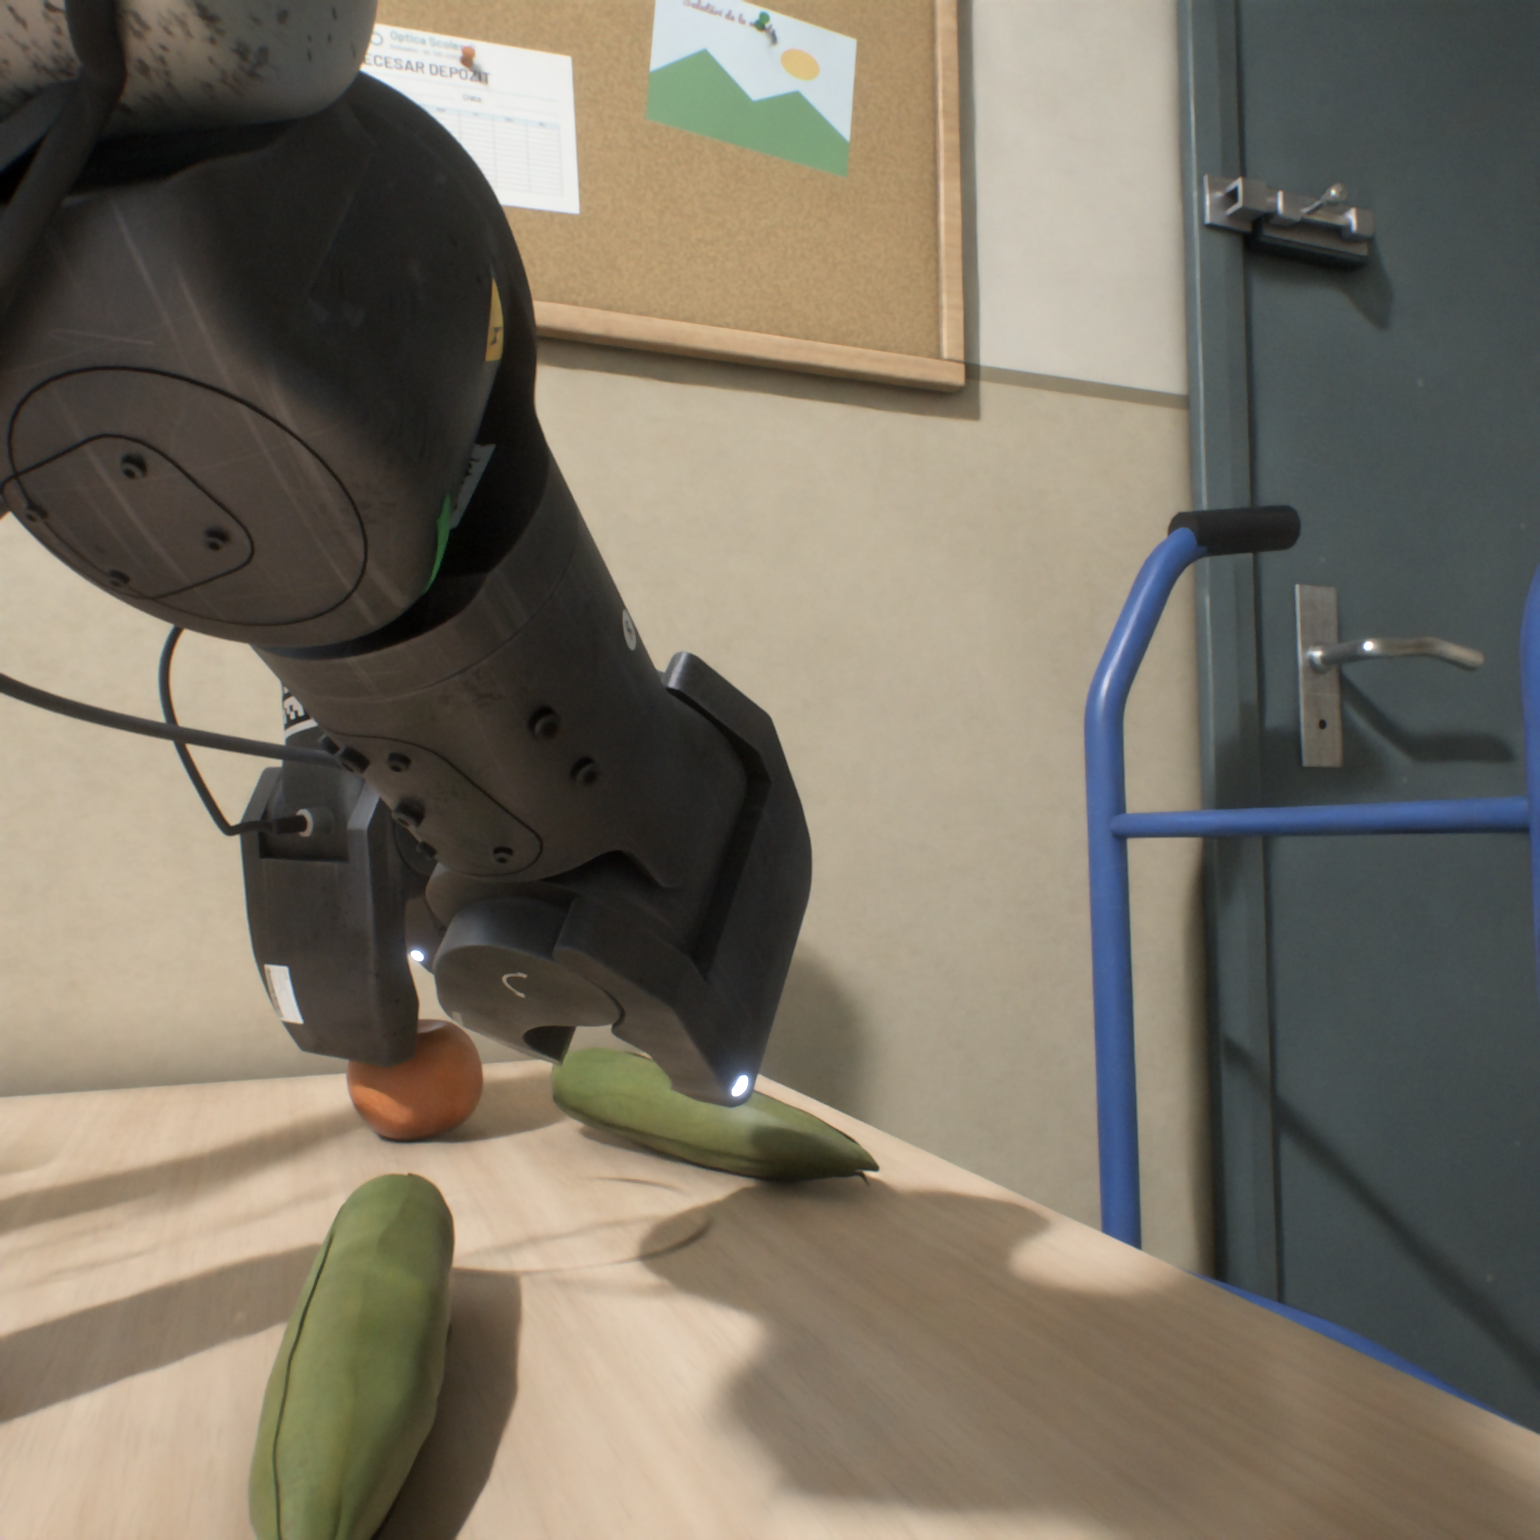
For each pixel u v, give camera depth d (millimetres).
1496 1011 1085
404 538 180
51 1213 453
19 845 693
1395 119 1107
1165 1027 960
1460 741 1089
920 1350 323
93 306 152
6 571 699
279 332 158
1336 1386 300
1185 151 1011
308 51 144
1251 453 1025
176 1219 444
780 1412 288
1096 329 977
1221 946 964
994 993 908
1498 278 1142
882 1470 261
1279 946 1004
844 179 891
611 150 829
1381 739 1057
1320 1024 1015
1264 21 1059
